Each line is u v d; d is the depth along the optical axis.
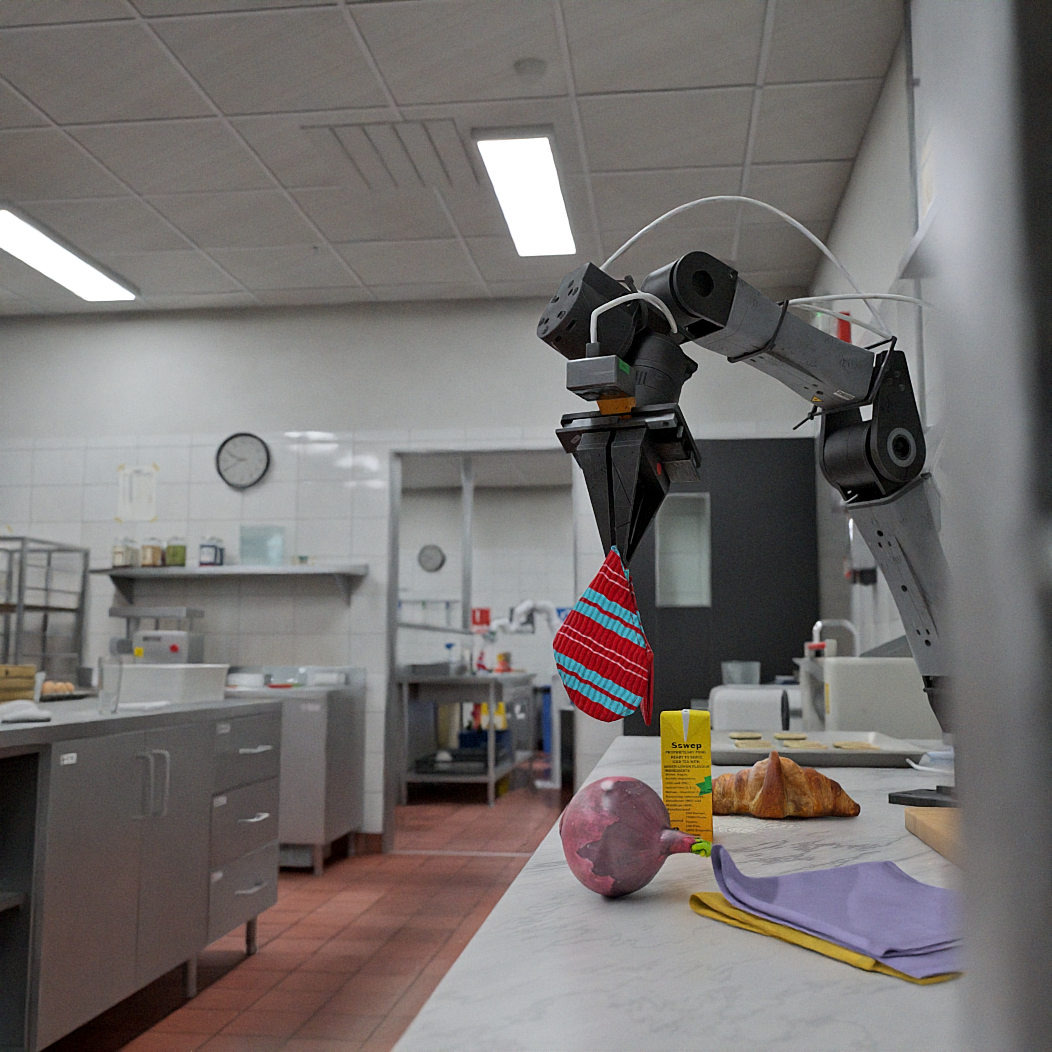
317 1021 3.130
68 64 3.665
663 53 3.590
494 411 5.973
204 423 6.164
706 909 0.665
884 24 3.422
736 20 3.404
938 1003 0.494
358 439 6.047
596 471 0.894
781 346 1.017
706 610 5.502
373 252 5.360
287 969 3.650
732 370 5.843
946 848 0.844
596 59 3.626
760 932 0.615
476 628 12.565
